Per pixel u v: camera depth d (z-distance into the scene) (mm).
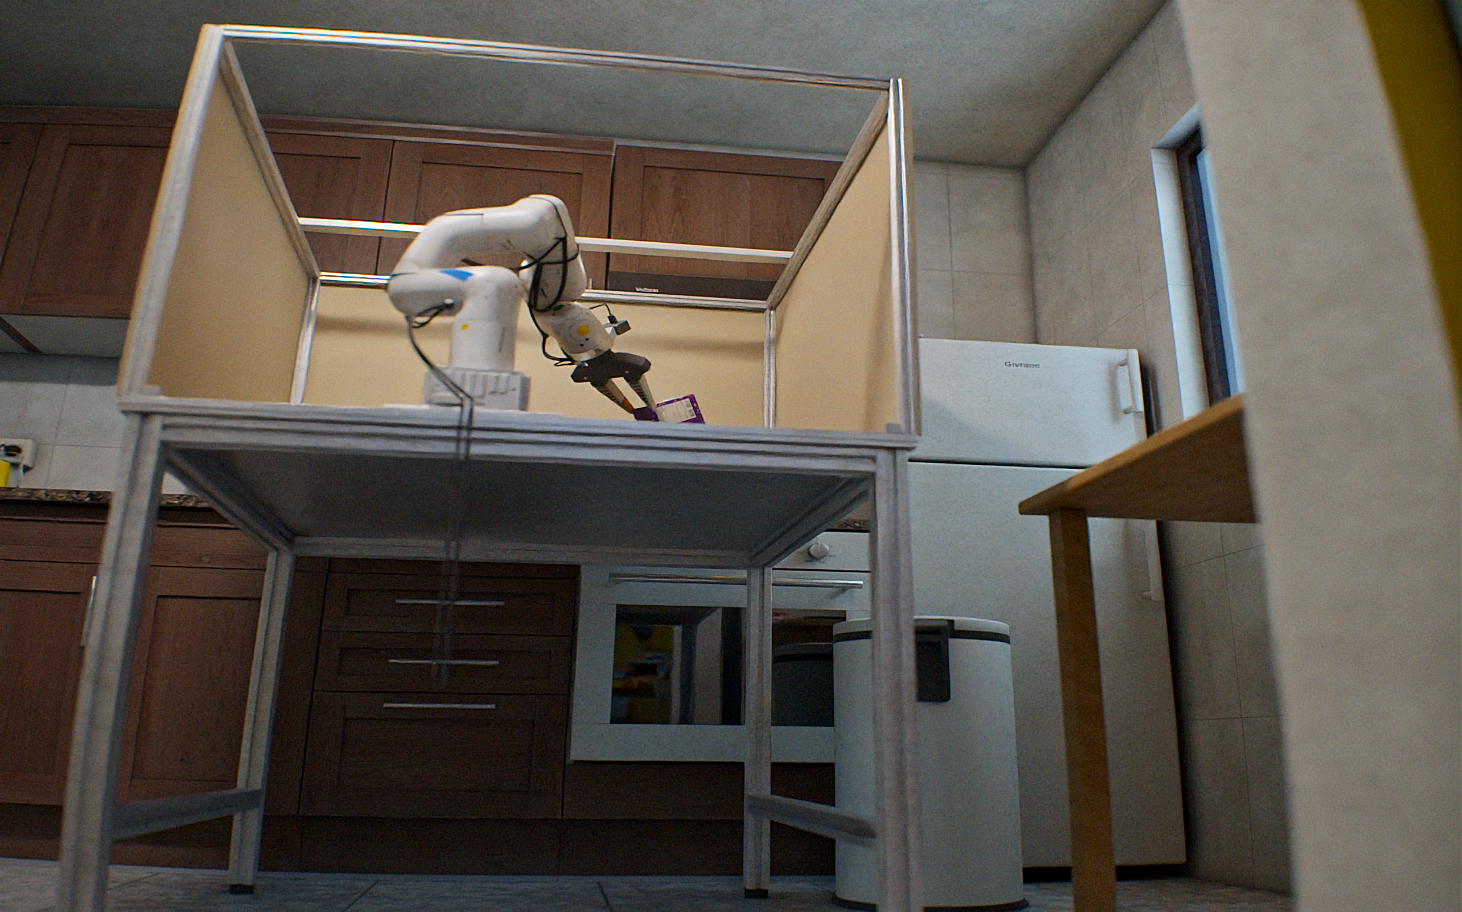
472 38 3043
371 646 2405
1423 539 657
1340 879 693
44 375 3075
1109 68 3140
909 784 1384
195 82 1542
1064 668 1622
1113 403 2766
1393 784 659
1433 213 679
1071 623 1622
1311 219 780
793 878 2426
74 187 2918
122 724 1311
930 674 2036
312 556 2252
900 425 1526
